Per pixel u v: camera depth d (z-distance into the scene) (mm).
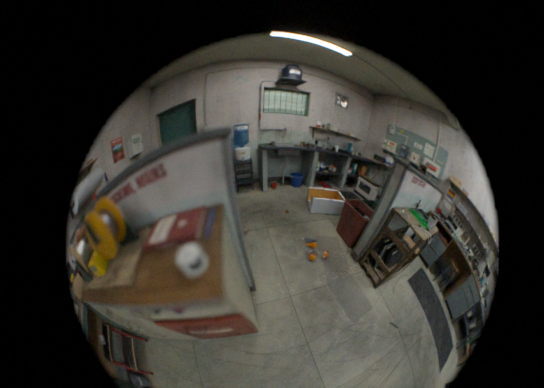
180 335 560
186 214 404
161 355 572
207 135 269
